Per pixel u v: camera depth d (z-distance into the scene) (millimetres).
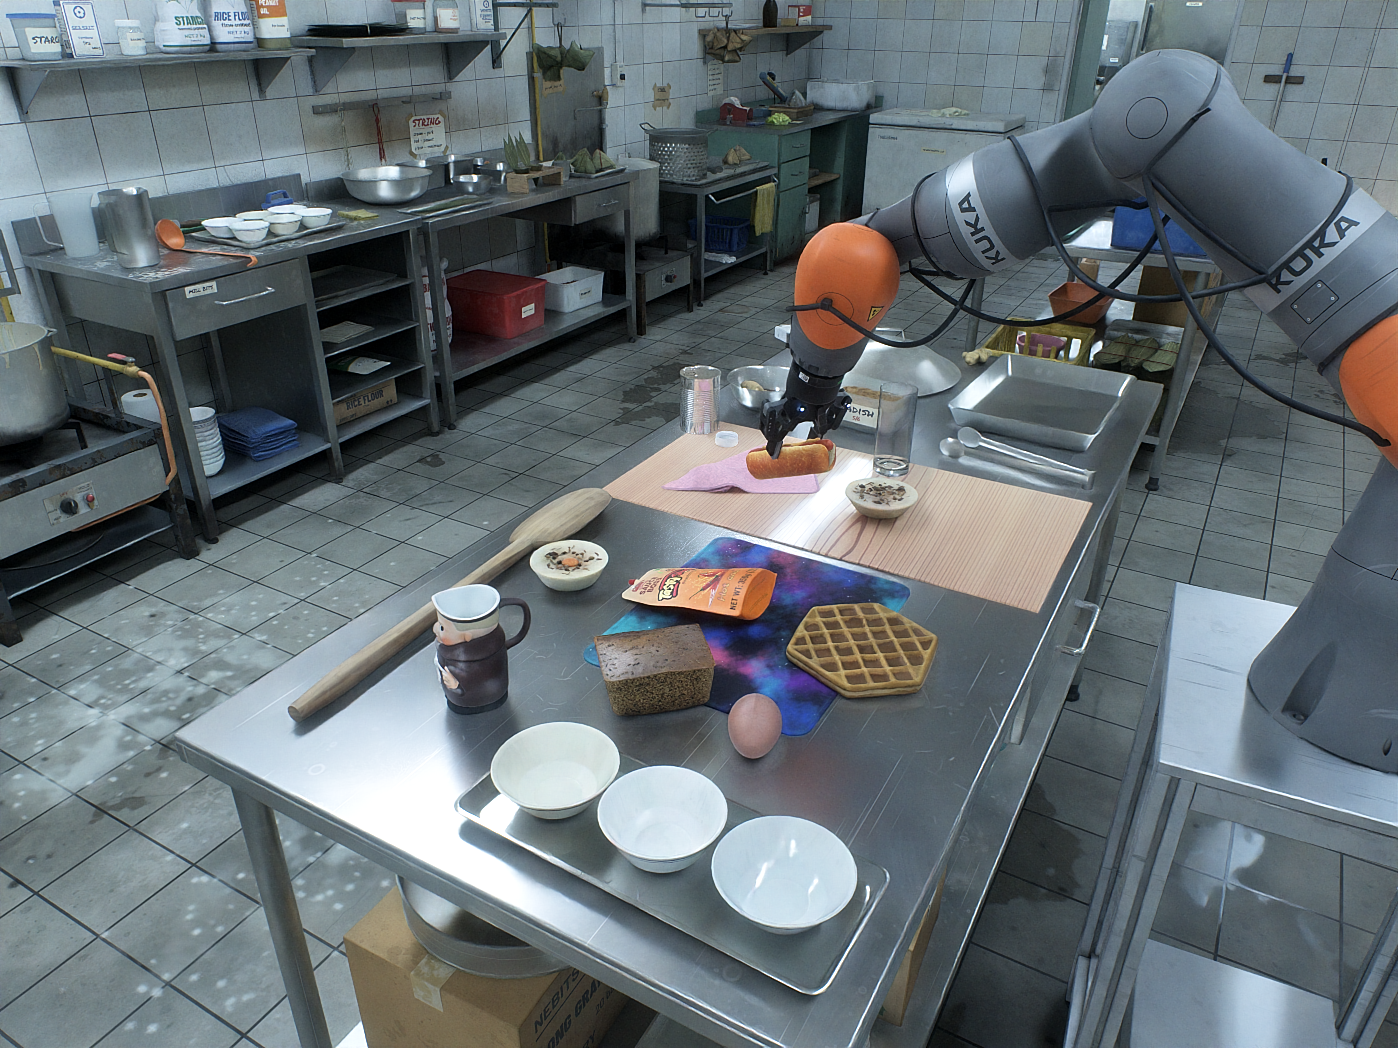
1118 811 1534
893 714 1161
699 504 1627
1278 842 2094
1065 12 6428
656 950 873
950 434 1901
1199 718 1124
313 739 1115
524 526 1514
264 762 1082
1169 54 979
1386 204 6003
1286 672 1120
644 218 5081
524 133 4876
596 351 4917
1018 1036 1700
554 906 914
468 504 3444
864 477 1722
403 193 3828
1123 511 3433
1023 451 1769
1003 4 6585
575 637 1295
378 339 3894
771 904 903
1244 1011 1464
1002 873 2015
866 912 886
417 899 1396
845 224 1236
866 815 1018
